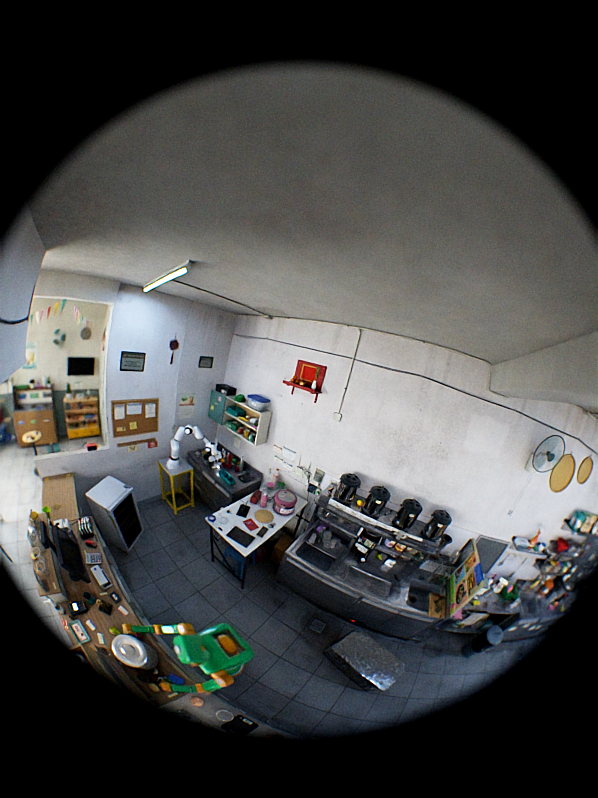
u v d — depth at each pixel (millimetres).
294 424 2513
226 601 1400
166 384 2331
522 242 184
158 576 1339
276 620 1308
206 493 2693
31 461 1227
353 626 1288
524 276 283
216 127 114
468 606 819
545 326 393
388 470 1932
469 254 373
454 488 1553
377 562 1690
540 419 1031
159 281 1229
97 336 2840
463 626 777
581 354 231
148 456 2300
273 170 284
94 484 1549
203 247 773
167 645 543
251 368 2854
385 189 283
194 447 3033
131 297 1542
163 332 2066
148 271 1106
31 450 1380
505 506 1200
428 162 148
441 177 171
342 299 1271
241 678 481
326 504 1948
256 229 601
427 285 693
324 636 1151
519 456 1167
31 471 1097
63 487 994
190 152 175
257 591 1659
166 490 2670
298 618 1378
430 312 961
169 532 2053
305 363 2374
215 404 2958
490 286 453
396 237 469
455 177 150
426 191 234
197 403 2875
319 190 349
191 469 2540
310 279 1054
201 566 1758
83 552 626
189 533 2195
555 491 800
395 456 1893
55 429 2062
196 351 2589
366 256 653
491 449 1356
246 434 2691
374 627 1163
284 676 592
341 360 2156
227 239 692
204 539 2201
